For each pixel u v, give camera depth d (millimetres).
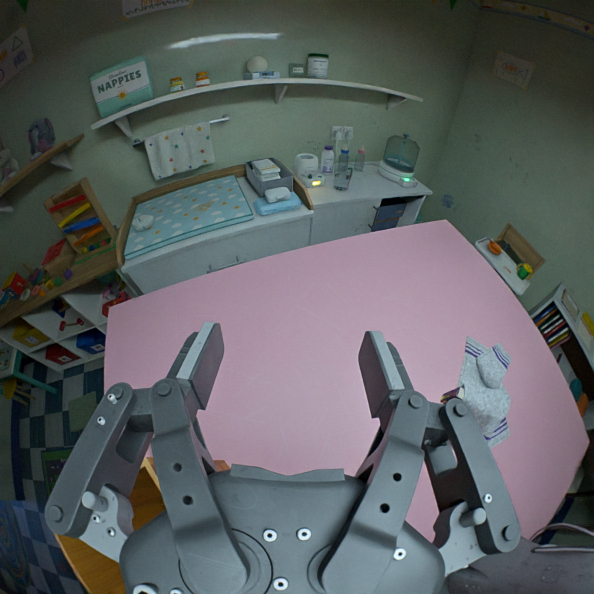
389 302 630
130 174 856
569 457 248
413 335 567
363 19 526
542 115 508
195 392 75
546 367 465
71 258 868
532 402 407
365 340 104
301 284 663
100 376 1273
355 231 1221
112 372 480
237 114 858
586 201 484
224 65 628
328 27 562
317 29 566
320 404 469
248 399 472
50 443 857
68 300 843
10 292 665
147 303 616
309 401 473
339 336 568
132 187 915
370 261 725
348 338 565
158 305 613
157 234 798
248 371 511
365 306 622
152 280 861
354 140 1190
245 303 622
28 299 727
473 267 735
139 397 65
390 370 80
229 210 872
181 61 537
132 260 758
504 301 638
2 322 618
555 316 754
